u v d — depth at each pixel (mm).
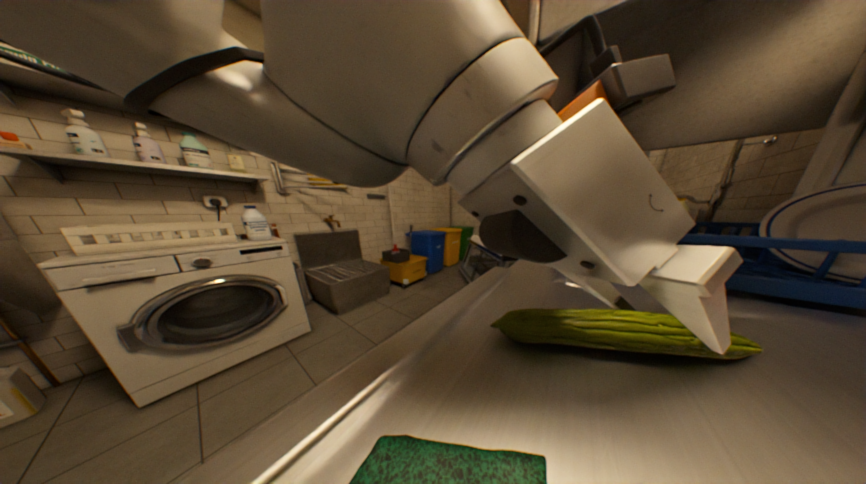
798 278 261
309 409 88
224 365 864
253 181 1139
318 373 859
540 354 135
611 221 71
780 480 72
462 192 96
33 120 700
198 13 63
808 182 479
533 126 66
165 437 616
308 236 1471
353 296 1381
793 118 476
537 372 120
